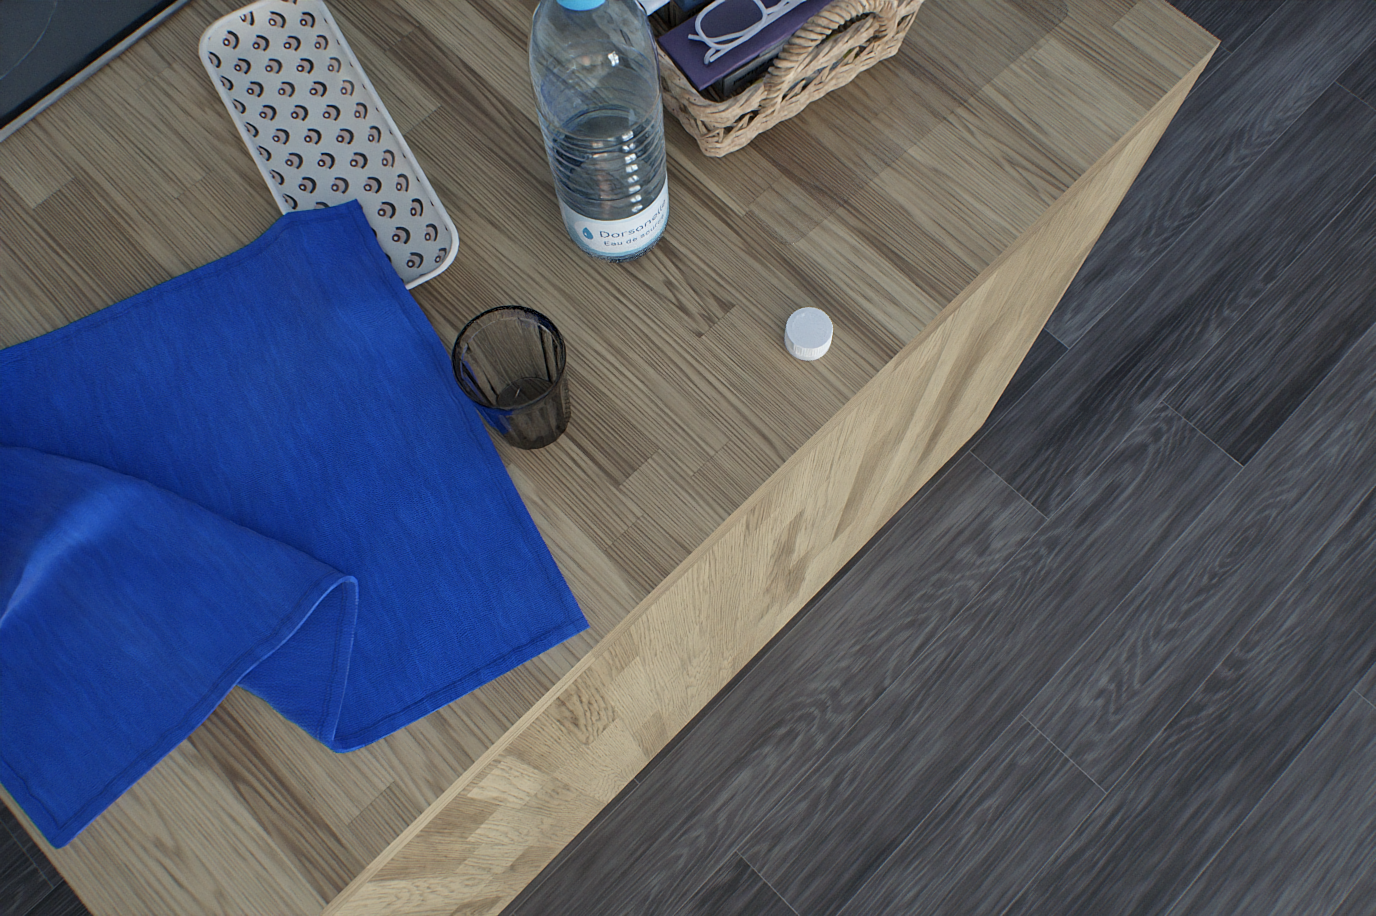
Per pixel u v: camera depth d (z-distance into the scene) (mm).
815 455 920
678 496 841
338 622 809
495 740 790
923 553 1748
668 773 1653
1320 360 1837
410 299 869
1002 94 944
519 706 796
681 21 935
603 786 1451
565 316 887
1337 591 1723
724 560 950
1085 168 921
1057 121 935
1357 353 1840
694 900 1600
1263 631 1706
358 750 789
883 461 1246
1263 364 1836
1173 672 1689
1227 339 1850
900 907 1595
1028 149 927
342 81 945
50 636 811
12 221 918
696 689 1456
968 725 1669
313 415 860
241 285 894
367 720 791
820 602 1727
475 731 792
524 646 805
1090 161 923
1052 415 1814
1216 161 1951
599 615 815
